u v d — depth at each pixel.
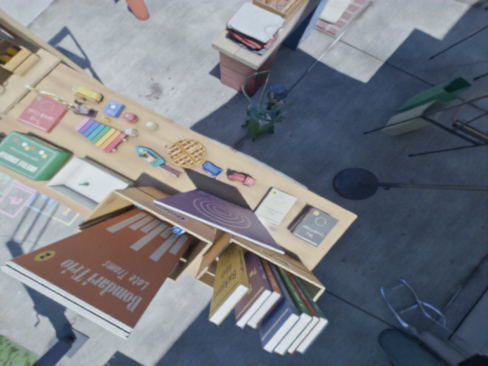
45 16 1.380
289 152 1.315
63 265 0.260
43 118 0.557
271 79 1.355
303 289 0.419
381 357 1.217
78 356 1.206
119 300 0.252
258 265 0.414
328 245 0.546
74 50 1.362
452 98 1.061
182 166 0.523
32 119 0.556
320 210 0.554
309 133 1.326
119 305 0.246
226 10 1.393
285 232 0.548
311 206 0.554
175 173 0.519
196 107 1.335
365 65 1.367
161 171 0.559
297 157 1.313
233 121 1.329
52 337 1.214
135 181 0.557
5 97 0.975
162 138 0.567
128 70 1.353
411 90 1.355
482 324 1.155
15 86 0.980
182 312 1.230
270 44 0.889
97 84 0.578
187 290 1.241
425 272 1.260
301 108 1.340
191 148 0.526
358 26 1.390
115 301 0.248
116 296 0.255
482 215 1.291
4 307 1.226
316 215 0.513
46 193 0.552
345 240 1.272
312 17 1.093
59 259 0.265
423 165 1.314
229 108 1.336
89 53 1.361
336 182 1.256
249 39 0.852
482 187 0.627
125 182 0.513
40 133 0.566
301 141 1.322
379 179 1.305
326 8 1.307
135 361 1.206
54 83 0.578
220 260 0.492
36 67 0.988
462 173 1.312
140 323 1.223
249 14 0.824
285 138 1.323
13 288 1.235
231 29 0.847
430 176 1.309
